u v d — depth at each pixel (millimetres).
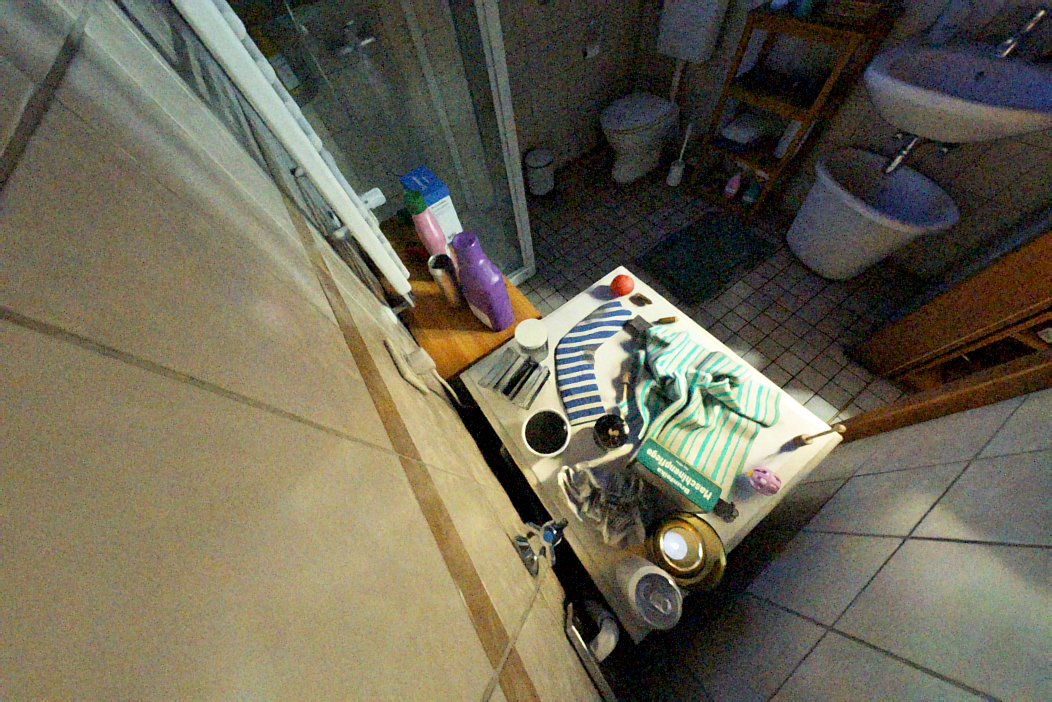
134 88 222
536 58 1845
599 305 793
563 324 779
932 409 538
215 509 91
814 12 1314
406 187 944
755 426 595
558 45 1866
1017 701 202
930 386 1295
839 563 415
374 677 104
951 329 1128
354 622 110
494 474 666
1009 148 1218
